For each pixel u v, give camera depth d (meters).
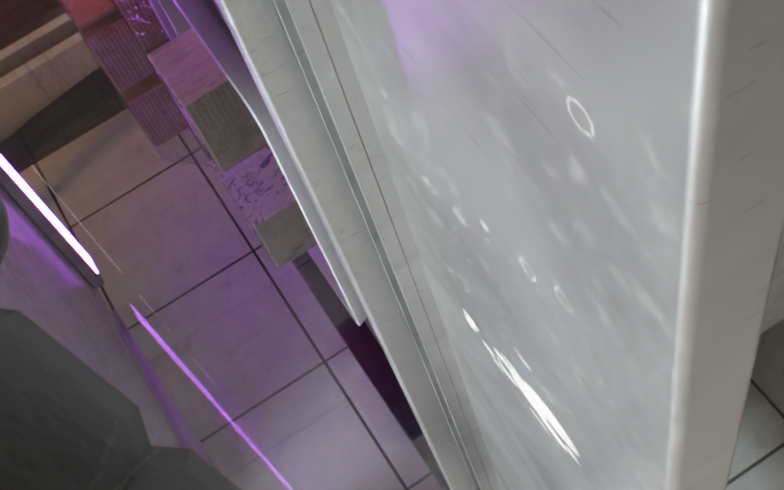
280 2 0.449
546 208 0.323
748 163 0.221
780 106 0.210
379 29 0.384
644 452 0.388
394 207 0.560
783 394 1.274
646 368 0.324
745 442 1.256
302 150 0.533
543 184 0.311
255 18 0.455
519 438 0.665
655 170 0.231
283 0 0.449
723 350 0.301
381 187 0.542
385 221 0.565
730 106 0.200
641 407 0.356
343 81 0.470
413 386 0.788
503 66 0.283
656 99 0.210
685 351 0.288
